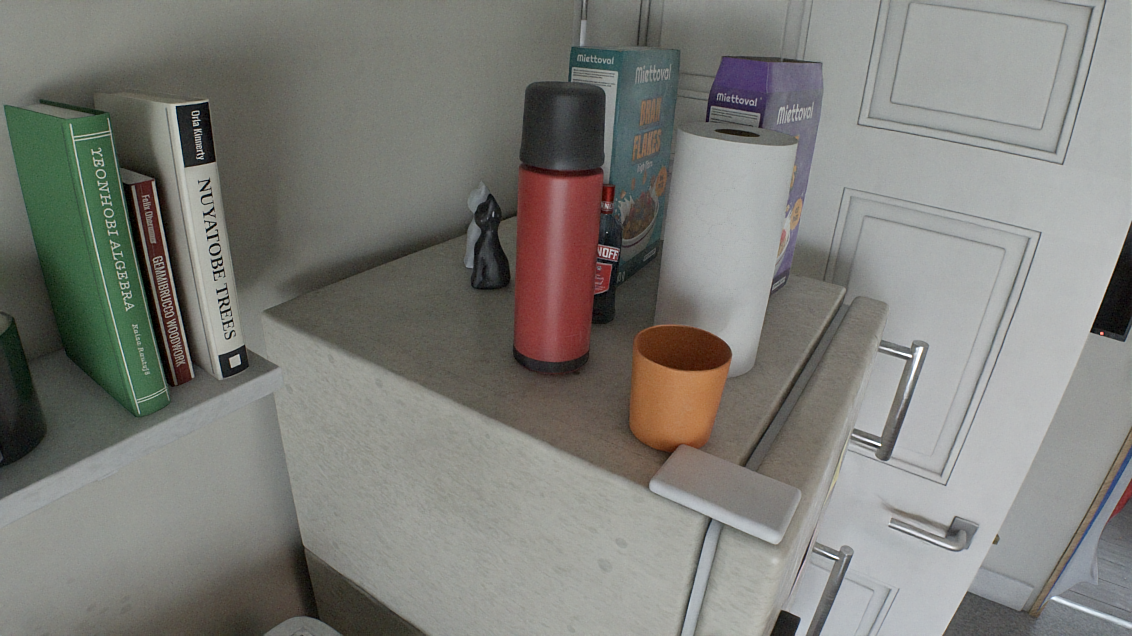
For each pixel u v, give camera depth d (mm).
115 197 413
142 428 462
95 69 519
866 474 1123
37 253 503
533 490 537
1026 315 888
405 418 606
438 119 914
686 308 602
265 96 675
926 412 1030
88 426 457
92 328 468
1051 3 749
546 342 594
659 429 502
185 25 576
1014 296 892
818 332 730
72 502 603
